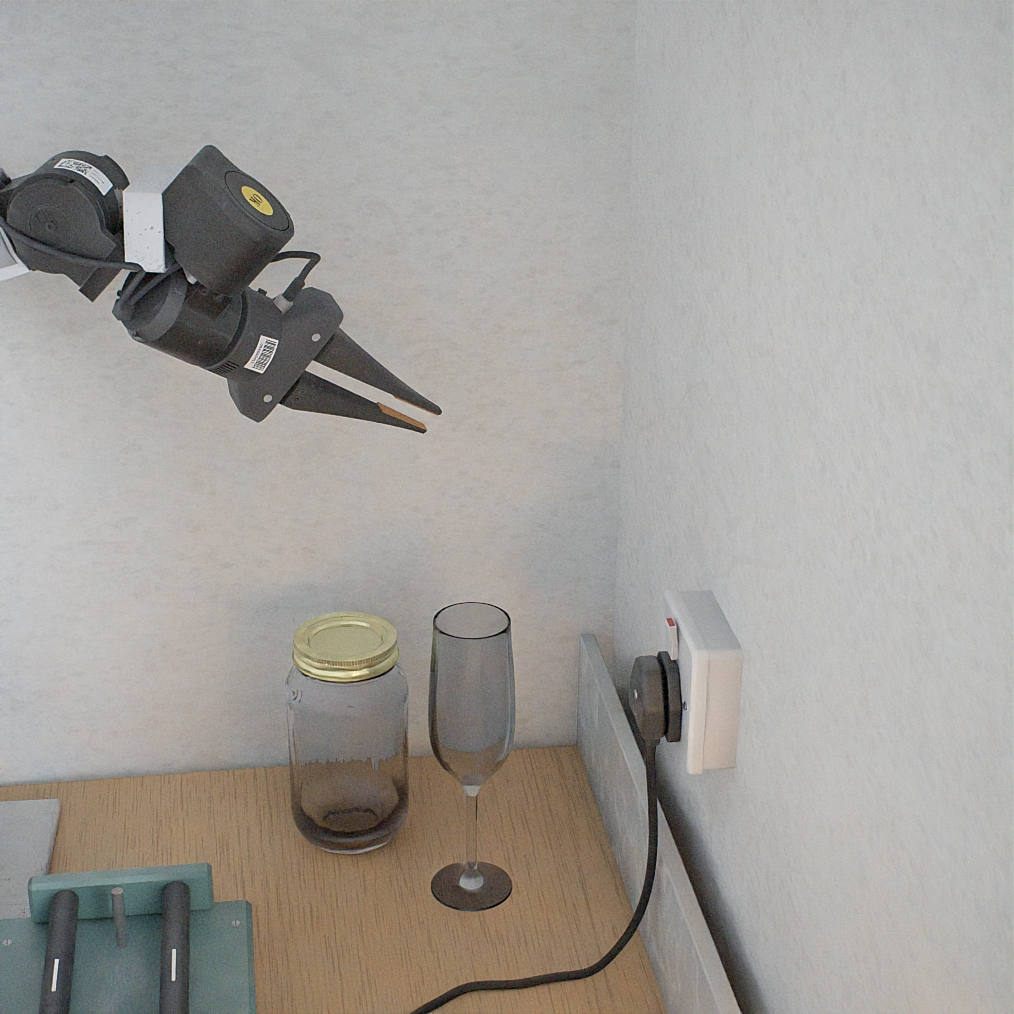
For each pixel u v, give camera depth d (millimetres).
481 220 1376
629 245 1394
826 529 958
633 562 1441
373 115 1333
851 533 918
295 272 1372
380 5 1303
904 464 840
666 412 1302
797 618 1017
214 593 1469
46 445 1400
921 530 823
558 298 1409
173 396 1398
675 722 1166
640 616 1426
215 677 1499
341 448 1434
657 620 1367
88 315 1364
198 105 1313
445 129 1345
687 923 1176
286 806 1463
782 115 996
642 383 1375
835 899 976
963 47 749
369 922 1335
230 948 1260
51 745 1503
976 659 769
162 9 1284
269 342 1196
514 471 1462
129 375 1386
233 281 1142
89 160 1154
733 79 1087
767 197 1031
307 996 1263
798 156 972
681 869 1225
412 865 1396
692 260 1206
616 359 1436
